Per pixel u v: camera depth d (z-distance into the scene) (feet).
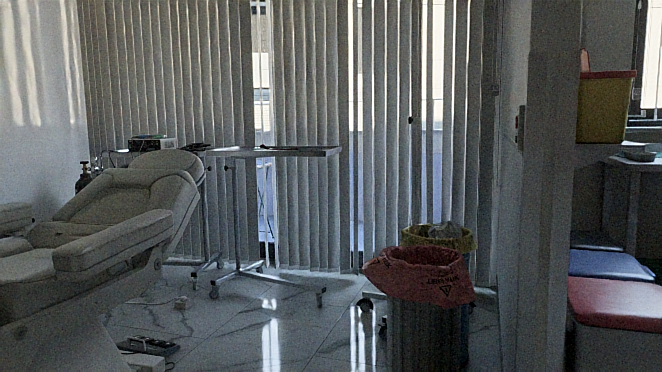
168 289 10.362
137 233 5.296
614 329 4.335
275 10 10.562
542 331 4.329
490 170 9.601
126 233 5.144
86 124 12.755
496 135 9.825
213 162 11.689
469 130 9.582
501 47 9.570
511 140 6.047
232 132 11.428
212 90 11.310
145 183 7.076
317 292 9.183
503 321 6.880
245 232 11.638
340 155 10.504
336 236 10.915
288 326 8.418
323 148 10.127
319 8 10.256
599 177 9.317
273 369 6.985
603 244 6.661
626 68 8.928
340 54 10.214
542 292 4.283
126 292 5.446
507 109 7.670
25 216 6.620
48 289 4.602
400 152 10.065
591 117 4.895
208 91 11.452
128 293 5.478
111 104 12.441
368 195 10.492
